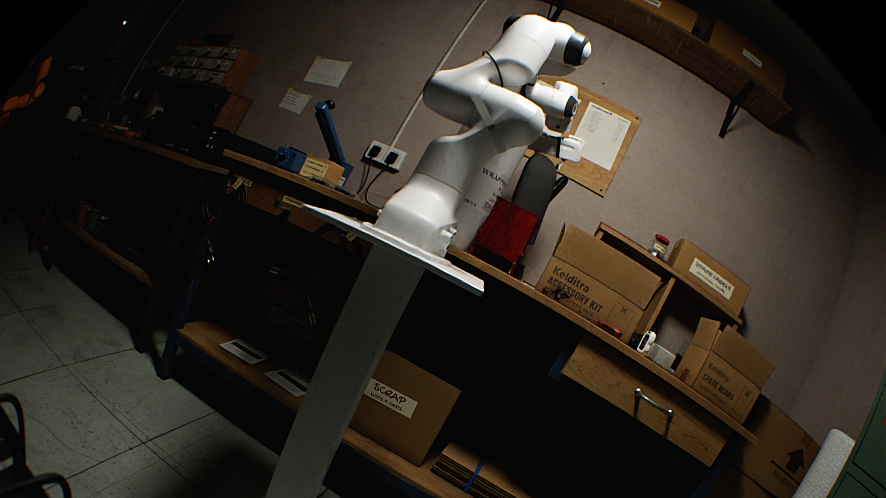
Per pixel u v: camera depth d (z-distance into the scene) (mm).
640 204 1770
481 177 1232
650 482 1863
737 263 1713
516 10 1640
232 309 2239
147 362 1631
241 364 1558
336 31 1843
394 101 1890
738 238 1685
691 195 1699
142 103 2162
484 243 1270
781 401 1782
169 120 1519
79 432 1089
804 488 1039
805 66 1210
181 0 1919
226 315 2311
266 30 1903
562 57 841
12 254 1628
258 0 1853
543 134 1354
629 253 1799
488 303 2016
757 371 1152
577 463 2078
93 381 1323
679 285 1750
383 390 1500
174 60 1777
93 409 1211
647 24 1324
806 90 1292
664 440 1248
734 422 1147
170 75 1792
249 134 2069
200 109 2092
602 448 2038
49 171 2479
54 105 1614
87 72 2211
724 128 1535
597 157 1754
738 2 1146
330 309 1757
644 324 1754
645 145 1696
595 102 1689
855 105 1000
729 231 1689
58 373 1226
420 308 2085
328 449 1003
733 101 1485
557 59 859
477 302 2026
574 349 1251
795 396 1755
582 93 1691
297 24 1865
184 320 1544
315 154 2026
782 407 1785
